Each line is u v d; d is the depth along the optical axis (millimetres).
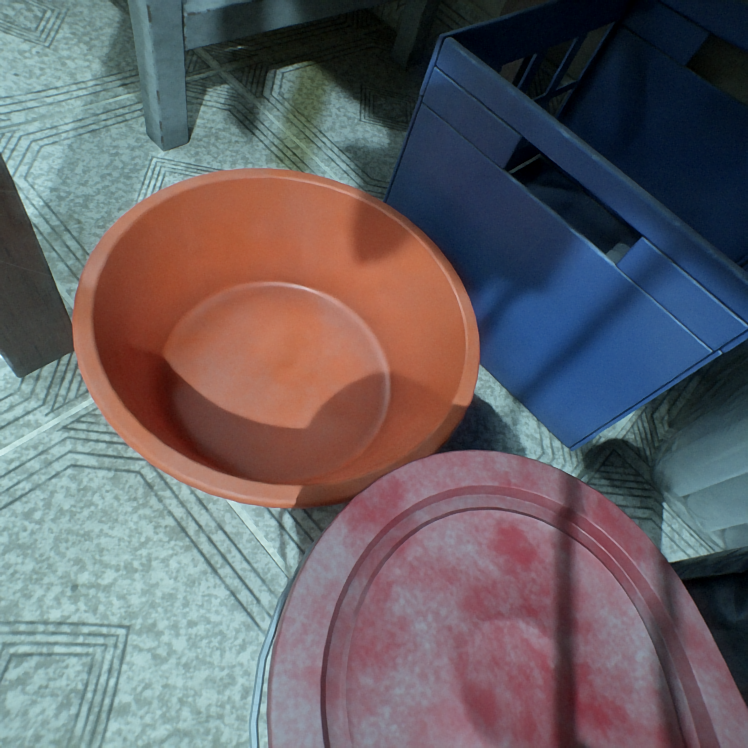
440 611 228
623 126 644
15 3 644
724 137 578
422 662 217
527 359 481
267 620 379
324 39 777
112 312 375
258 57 716
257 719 213
